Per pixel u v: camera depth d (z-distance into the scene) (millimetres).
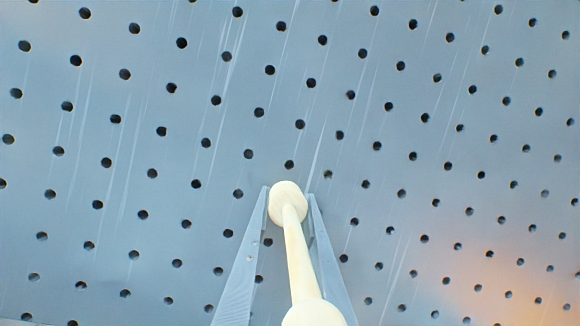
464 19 144
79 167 132
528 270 167
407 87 145
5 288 135
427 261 159
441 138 151
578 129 159
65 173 132
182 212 140
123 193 136
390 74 143
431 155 151
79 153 131
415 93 146
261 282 149
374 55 141
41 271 136
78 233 136
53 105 128
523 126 155
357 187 149
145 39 128
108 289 141
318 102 141
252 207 144
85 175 133
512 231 163
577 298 174
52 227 134
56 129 129
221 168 139
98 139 131
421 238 163
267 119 139
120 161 134
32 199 131
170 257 142
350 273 154
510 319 170
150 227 139
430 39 143
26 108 126
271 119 139
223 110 136
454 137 151
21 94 131
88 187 134
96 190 134
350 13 137
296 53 137
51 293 138
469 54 147
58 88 127
